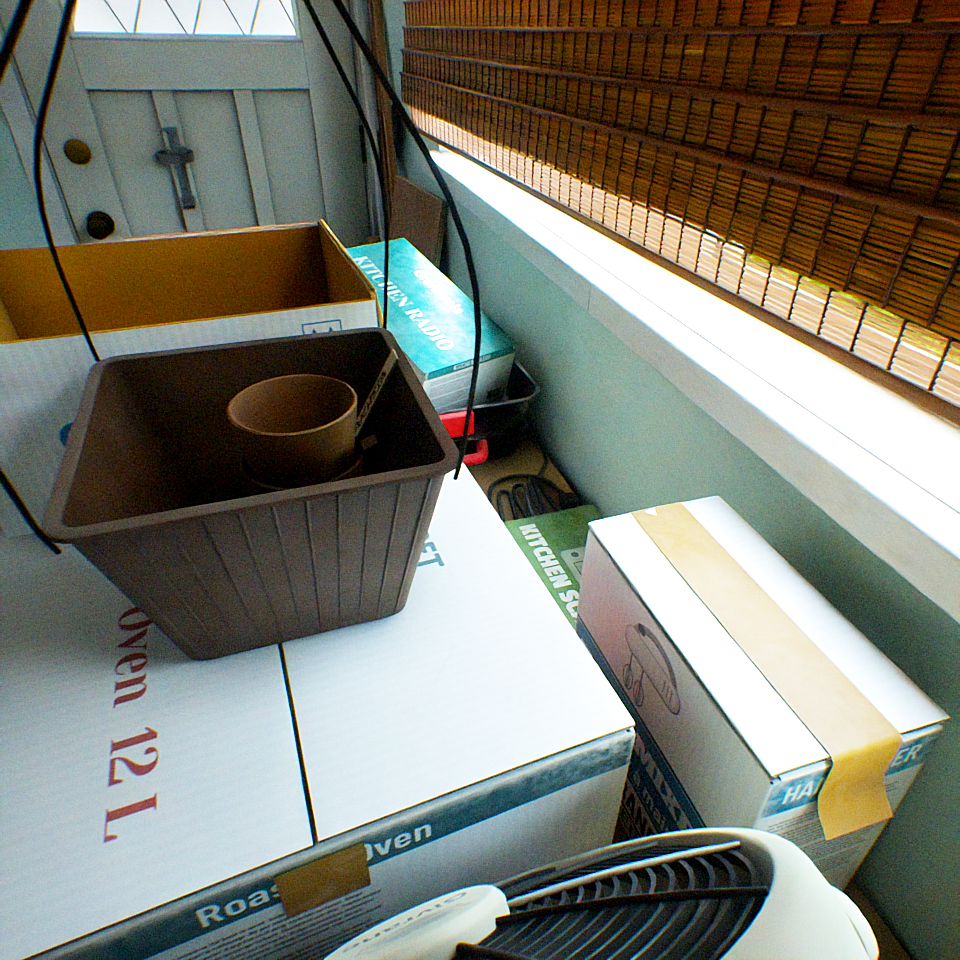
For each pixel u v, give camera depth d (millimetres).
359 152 1998
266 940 391
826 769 385
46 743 412
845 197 388
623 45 599
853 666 431
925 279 348
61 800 384
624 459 861
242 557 394
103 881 349
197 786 390
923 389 378
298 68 1843
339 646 473
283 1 1773
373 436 570
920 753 416
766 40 441
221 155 1915
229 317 534
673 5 533
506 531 576
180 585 395
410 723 421
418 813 382
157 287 725
